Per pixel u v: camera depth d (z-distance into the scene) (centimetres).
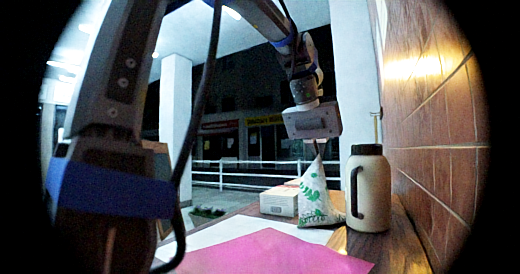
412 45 33.7
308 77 43.1
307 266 28.0
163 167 181.7
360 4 193.3
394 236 36.0
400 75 50.8
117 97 11.6
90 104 10.5
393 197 66.1
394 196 67.3
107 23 11.4
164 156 188.9
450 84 19.0
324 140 48.5
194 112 13.3
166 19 246.2
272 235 39.8
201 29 275.6
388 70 77.4
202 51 340.6
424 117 31.1
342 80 201.5
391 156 89.9
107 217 9.3
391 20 52.8
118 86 11.7
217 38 15.0
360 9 193.4
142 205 10.5
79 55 305.9
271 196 54.2
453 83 18.1
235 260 30.2
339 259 29.5
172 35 285.0
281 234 40.0
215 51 14.7
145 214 10.6
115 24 11.5
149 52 13.6
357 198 36.6
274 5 30.6
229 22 262.9
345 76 200.2
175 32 278.0
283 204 52.5
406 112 47.1
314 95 44.4
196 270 27.2
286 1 224.4
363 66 191.8
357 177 40.3
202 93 13.6
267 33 34.6
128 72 12.2
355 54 195.7
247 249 33.9
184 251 12.6
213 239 38.2
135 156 10.8
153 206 11.0
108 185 9.3
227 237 39.3
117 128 11.7
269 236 39.4
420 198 35.3
